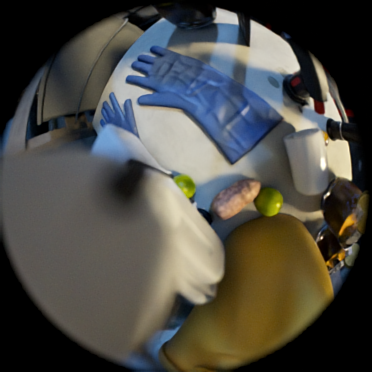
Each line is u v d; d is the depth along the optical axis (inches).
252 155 5.10
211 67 3.33
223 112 4.53
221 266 3.28
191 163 6.91
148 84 4.97
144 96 5.52
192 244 2.99
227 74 3.43
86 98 7.67
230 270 4.32
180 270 2.60
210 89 4.12
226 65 3.10
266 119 3.64
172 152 7.10
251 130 4.34
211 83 3.84
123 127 7.37
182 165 7.24
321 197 3.41
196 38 2.28
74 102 6.54
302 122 2.74
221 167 6.21
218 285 3.98
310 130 2.28
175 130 6.29
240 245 5.44
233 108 4.24
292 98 2.34
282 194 5.07
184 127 5.98
